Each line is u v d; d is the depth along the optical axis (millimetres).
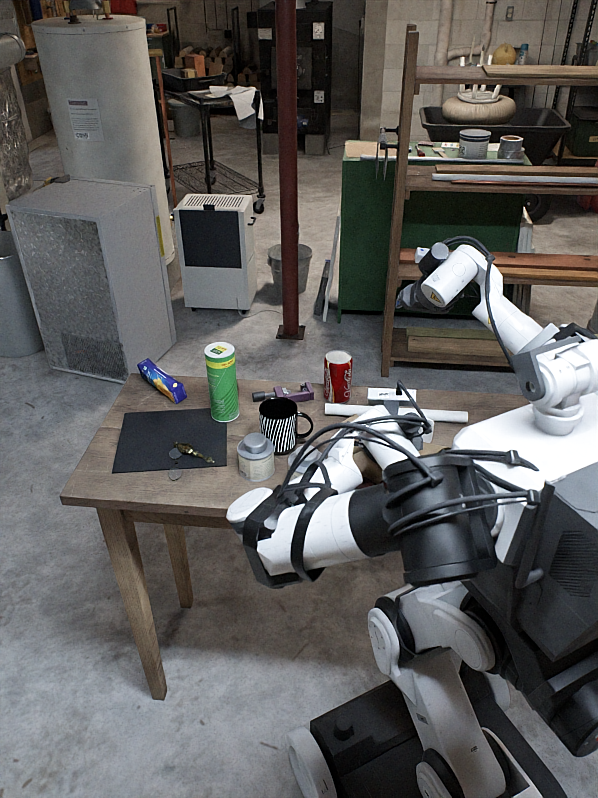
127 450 1414
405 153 2559
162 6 7744
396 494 769
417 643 1334
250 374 3222
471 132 3087
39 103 7143
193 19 7788
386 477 801
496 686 1688
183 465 1373
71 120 3222
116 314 2892
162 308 3250
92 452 1415
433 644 1269
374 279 3462
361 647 1977
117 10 7747
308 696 1850
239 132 7266
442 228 3258
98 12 7857
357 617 2064
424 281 1261
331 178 5846
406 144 2538
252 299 3770
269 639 2002
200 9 7718
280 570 890
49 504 2489
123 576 1513
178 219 3415
